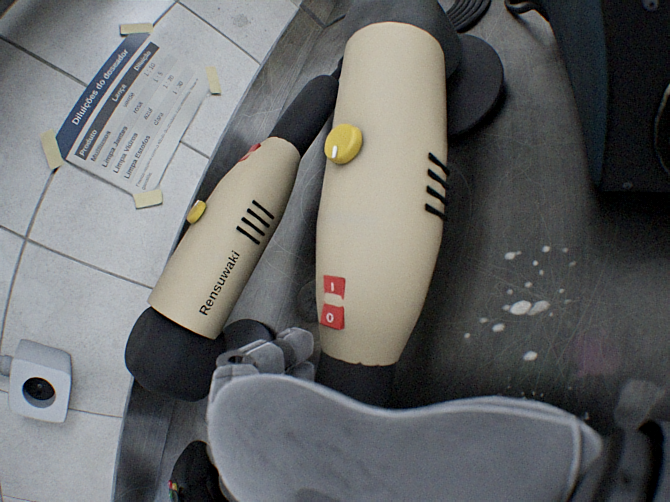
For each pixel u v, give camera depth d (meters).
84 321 0.282
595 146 0.100
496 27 0.226
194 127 0.380
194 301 0.214
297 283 0.279
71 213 0.273
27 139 0.225
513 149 0.181
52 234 0.257
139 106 0.318
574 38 0.083
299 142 0.297
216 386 0.092
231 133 0.405
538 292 0.140
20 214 0.227
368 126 0.143
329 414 0.051
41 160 0.241
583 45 0.070
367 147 0.141
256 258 0.259
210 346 0.223
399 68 0.143
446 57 0.174
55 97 0.242
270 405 0.054
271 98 0.451
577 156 0.144
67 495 0.213
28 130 0.224
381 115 0.140
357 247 0.136
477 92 0.197
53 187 0.255
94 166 0.286
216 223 0.237
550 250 0.142
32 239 0.239
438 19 0.152
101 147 0.290
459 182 0.204
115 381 0.303
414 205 0.134
